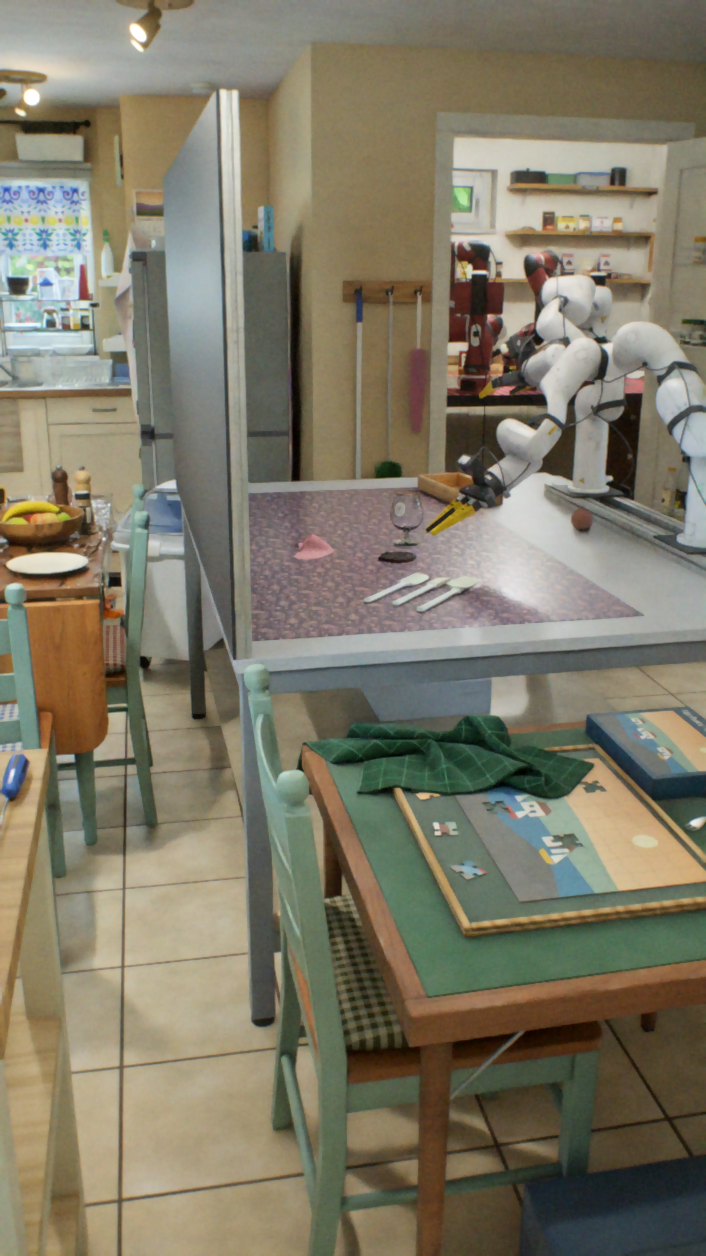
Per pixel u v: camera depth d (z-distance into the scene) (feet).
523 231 22.835
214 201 5.881
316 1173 5.083
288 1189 6.025
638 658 7.102
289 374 17.030
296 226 15.459
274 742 5.653
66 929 8.422
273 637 6.852
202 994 7.674
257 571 8.365
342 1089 4.844
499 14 11.958
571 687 11.311
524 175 22.647
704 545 8.573
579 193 23.461
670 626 7.138
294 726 10.295
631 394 18.819
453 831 5.256
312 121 13.748
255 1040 7.214
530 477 12.361
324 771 5.966
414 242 14.457
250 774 6.746
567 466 23.692
